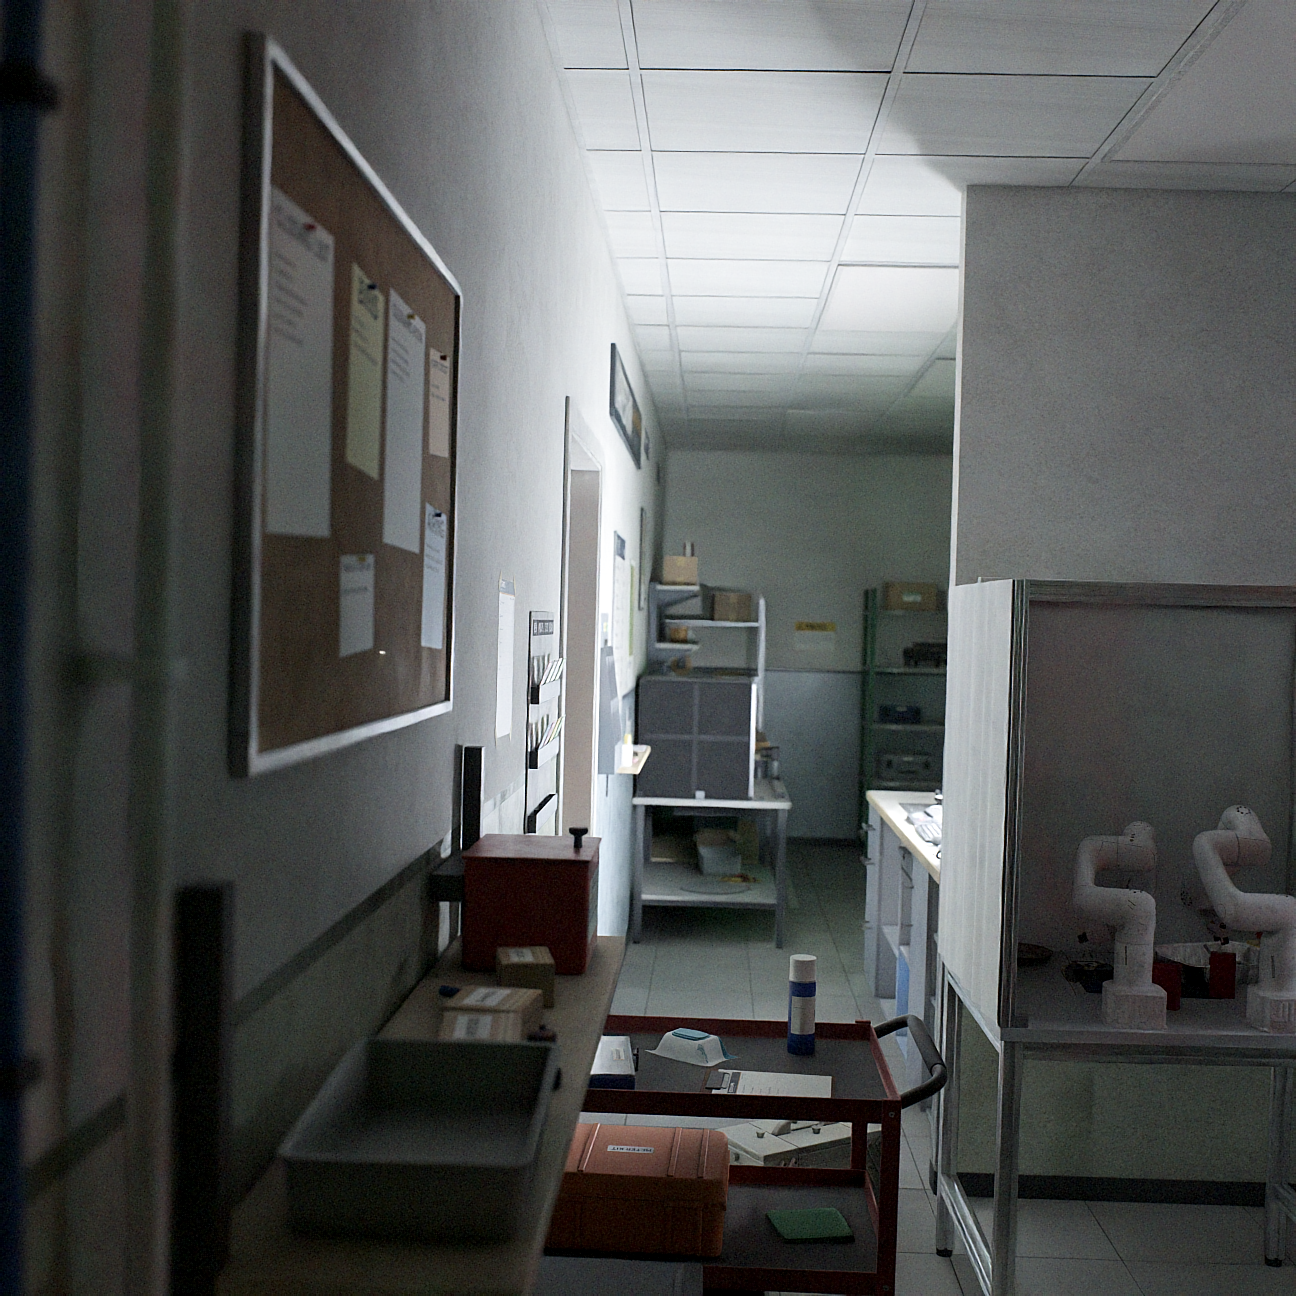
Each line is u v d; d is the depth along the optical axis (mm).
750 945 7611
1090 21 3075
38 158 746
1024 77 3398
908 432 9748
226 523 1223
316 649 1470
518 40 2813
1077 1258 3895
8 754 745
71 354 920
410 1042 1544
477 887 2139
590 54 3340
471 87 2318
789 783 11050
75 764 943
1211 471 4235
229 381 1219
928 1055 2687
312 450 1432
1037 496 4258
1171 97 3469
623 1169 2705
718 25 3158
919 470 10959
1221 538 4238
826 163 4093
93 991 980
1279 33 3074
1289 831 3875
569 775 5017
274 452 1309
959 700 3655
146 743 942
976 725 3452
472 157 2346
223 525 1215
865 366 7303
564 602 3860
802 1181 3039
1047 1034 3145
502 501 2781
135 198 1012
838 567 11000
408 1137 1446
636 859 7564
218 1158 1138
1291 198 4209
